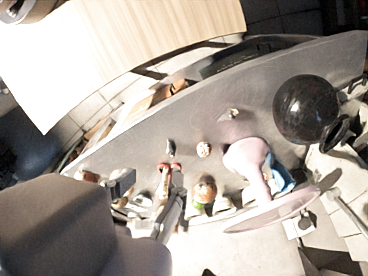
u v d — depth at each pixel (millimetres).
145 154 346
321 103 117
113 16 125
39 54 132
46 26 103
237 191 520
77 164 385
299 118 149
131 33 147
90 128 1298
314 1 376
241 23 136
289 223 355
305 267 202
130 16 129
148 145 324
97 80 191
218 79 219
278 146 338
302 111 141
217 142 321
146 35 152
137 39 154
